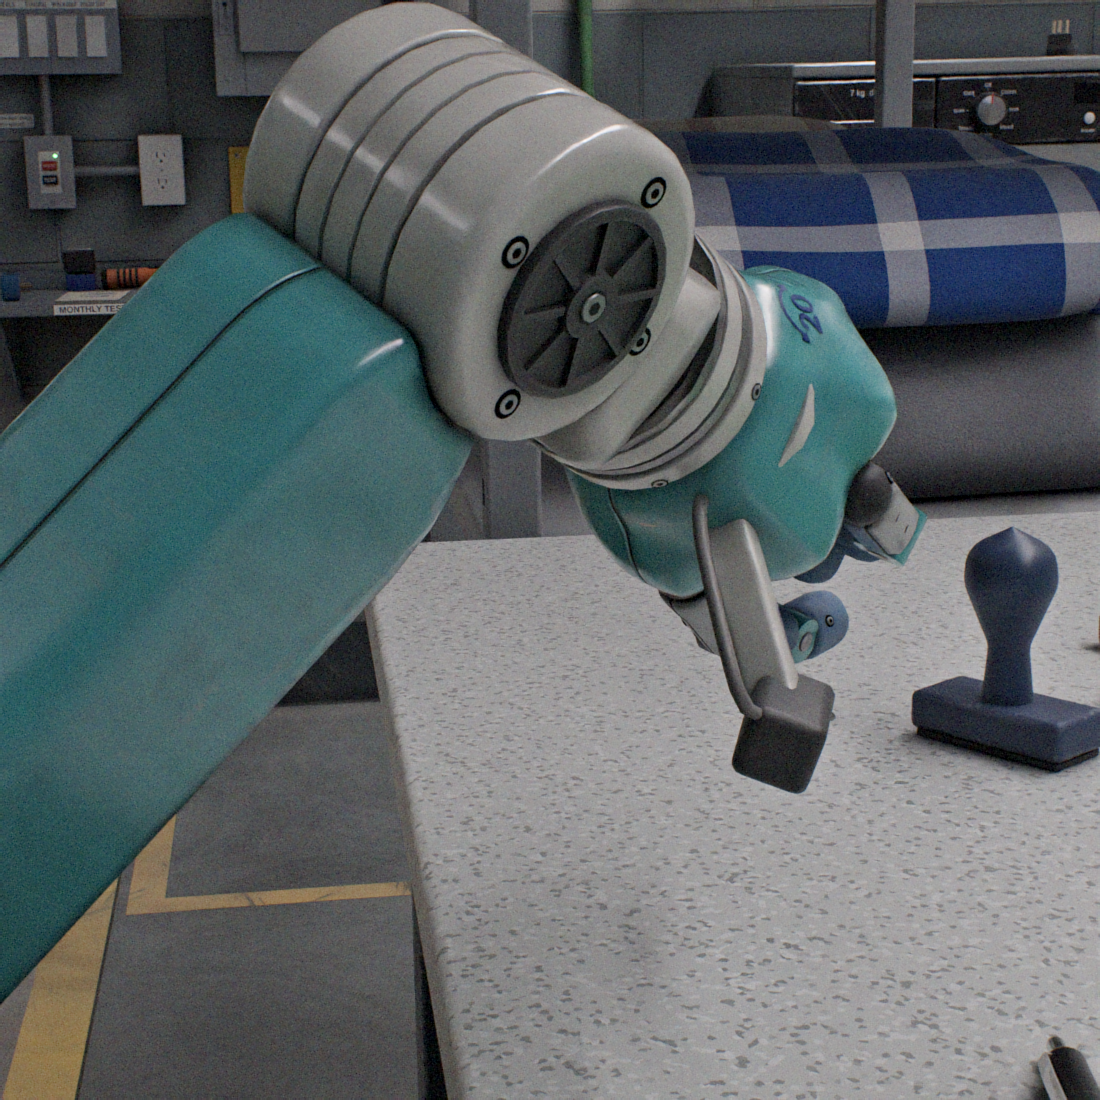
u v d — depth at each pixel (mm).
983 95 3106
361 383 382
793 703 467
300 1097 2353
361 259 394
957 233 1221
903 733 751
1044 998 538
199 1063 2439
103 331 404
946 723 734
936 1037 518
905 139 1435
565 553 1038
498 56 406
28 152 3486
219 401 384
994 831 654
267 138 410
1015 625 715
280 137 407
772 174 1367
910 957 564
